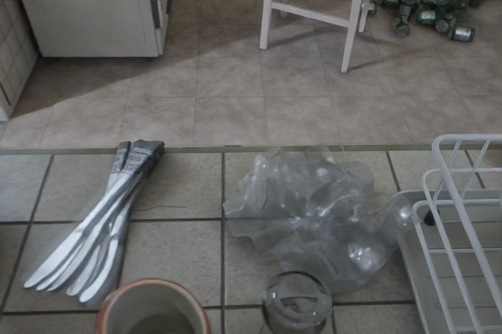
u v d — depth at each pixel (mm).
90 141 1883
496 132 1998
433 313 473
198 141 1903
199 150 624
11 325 455
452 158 490
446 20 2470
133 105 2039
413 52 2383
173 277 496
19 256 509
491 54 2394
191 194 571
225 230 538
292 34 2459
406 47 2412
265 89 2143
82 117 1977
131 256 511
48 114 1983
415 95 2149
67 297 476
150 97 2079
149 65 2237
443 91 2176
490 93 2177
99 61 2246
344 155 625
